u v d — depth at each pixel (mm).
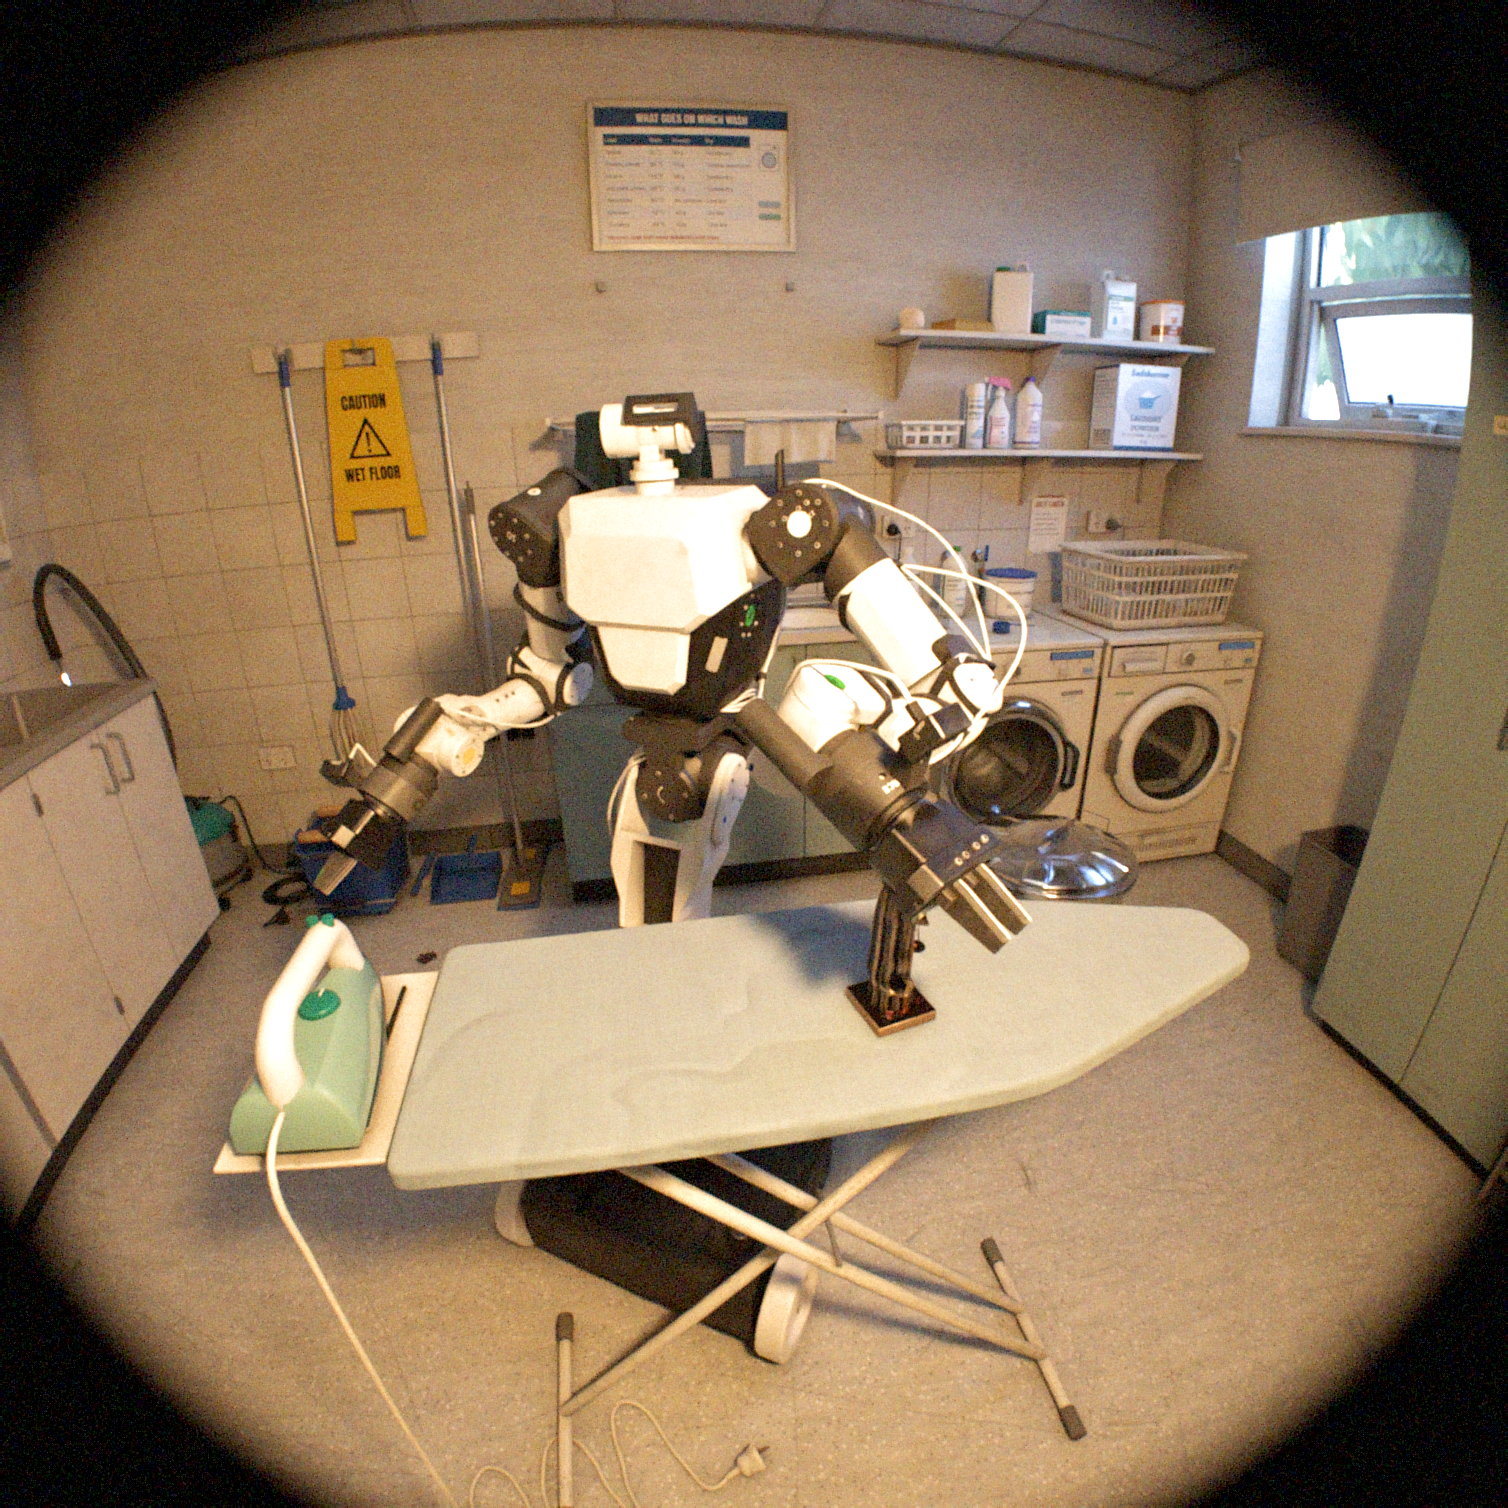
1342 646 2126
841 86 2165
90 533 2256
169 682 2479
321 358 2198
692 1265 1196
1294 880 2083
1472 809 1380
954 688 848
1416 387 2036
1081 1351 1188
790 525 907
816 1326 1265
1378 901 1624
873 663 2344
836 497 910
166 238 1990
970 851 627
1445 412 1938
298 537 2393
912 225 2357
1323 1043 1820
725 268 2321
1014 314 2374
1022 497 2747
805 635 2246
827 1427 1103
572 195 2169
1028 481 2694
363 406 2209
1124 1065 1813
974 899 607
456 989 850
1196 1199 1448
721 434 2508
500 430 2388
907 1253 1113
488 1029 790
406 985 880
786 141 2200
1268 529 2361
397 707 2656
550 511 1086
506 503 1059
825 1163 1479
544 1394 1152
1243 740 2569
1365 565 2014
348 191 2052
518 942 932
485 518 2479
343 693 2522
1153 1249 1356
